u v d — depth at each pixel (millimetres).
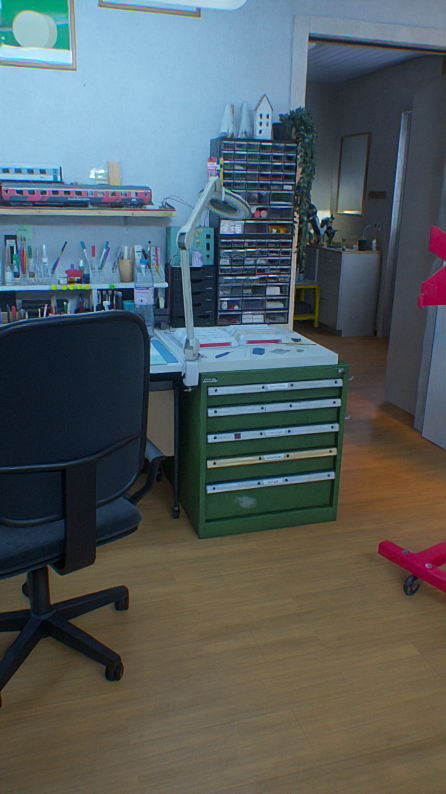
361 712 1779
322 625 2131
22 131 2719
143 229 2984
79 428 1553
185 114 2890
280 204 2968
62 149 2785
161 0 2090
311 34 2949
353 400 4439
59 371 1466
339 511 2894
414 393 4138
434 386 3645
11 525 1545
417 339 4066
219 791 1536
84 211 2729
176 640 2044
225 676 1898
